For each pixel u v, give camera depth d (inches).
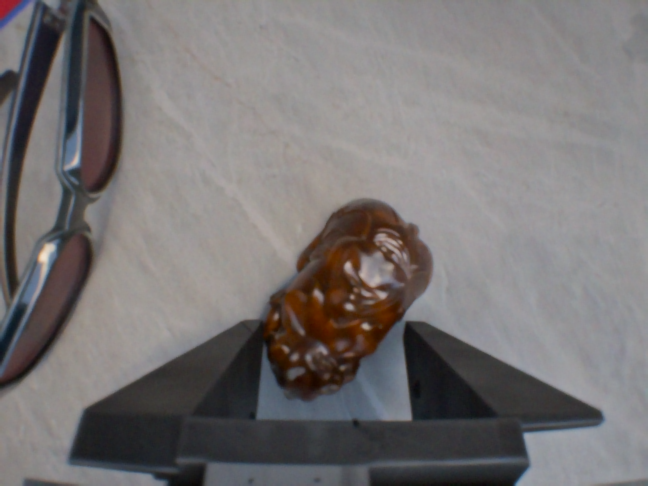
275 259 7.38
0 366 5.70
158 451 2.87
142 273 7.40
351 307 5.69
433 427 2.84
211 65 7.40
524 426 3.03
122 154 7.41
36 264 5.73
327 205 7.37
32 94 6.06
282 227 7.38
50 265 5.78
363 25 7.37
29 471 7.42
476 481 2.89
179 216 7.40
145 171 7.41
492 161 7.34
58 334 7.19
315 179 7.37
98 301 7.41
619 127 7.31
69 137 5.74
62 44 7.43
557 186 7.32
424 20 7.35
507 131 7.33
